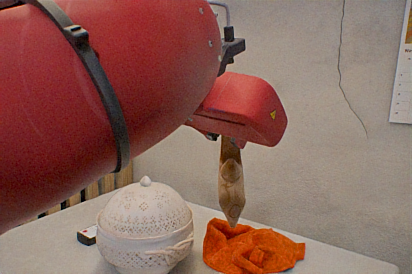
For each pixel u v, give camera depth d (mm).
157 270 665
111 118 122
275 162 1014
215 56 199
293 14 905
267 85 322
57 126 113
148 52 133
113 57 122
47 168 117
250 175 1073
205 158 1172
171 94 146
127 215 640
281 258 746
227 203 421
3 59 105
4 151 106
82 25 118
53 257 767
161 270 676
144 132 140
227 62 404
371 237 894
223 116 323
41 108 110
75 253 786
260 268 732
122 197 674
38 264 738
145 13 136
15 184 112
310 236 989
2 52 105
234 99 321
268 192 1047
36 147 112
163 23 144
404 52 771
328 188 937
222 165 465
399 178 831
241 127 348
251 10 980
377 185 859
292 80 941
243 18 999
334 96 882
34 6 116
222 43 218
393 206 850
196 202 1229
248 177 1079
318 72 900
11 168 109
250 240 774
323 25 866
